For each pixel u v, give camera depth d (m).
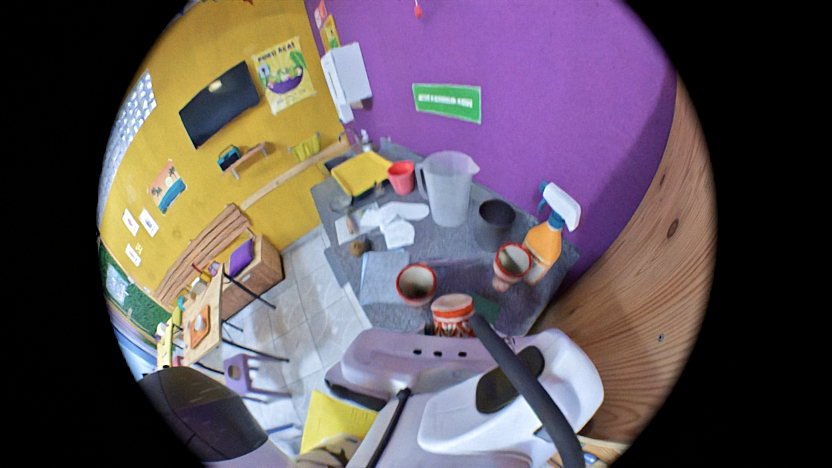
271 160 1.369
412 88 0.563
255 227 1.573
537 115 0.289
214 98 0.674
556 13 0.096
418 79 0.510
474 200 0.620
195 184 0.926
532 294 0.372
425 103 0.561
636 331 0.054
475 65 0.327
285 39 0.794
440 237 0.546
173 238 0.877
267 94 1.019
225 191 1.189
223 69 0.610
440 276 0.463
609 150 0.184
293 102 1.205
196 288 0.754
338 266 1.708
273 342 1.228
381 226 0.607
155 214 0.621
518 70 0.255
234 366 0.650
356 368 0.111
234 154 1.028
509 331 0.332
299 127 1.372
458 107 0.461
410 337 0.161
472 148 0.518
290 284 1.653
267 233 1.699
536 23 0.144
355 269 0.524
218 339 0.553
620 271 0.150
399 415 0.056
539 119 0.290
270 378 0.981
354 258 0.552
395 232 0.582
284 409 0.795
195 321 0.563
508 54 0.244
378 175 0.798
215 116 0.765
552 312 0.405
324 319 1.360
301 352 1.165
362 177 0.815
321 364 1.094
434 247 0.527
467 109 0.440
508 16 0.172
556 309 0.388
